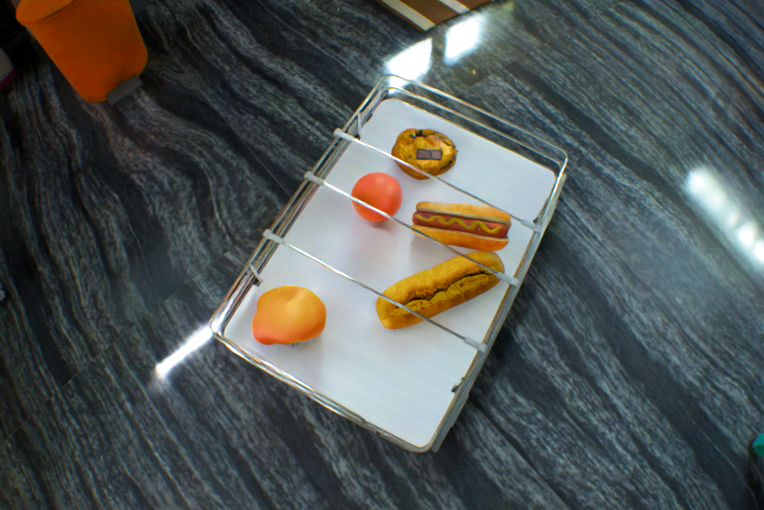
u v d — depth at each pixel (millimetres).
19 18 647
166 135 896
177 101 929
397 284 692
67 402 696
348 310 724
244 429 695
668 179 867
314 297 671
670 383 717
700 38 1061
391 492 664
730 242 817
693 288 780
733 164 892
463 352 701
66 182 861
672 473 658
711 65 1018
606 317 762
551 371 730
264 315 634
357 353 700
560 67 970
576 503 650
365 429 699
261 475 670
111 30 793
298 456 682
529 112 916
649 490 650
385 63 959
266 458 680
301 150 876
